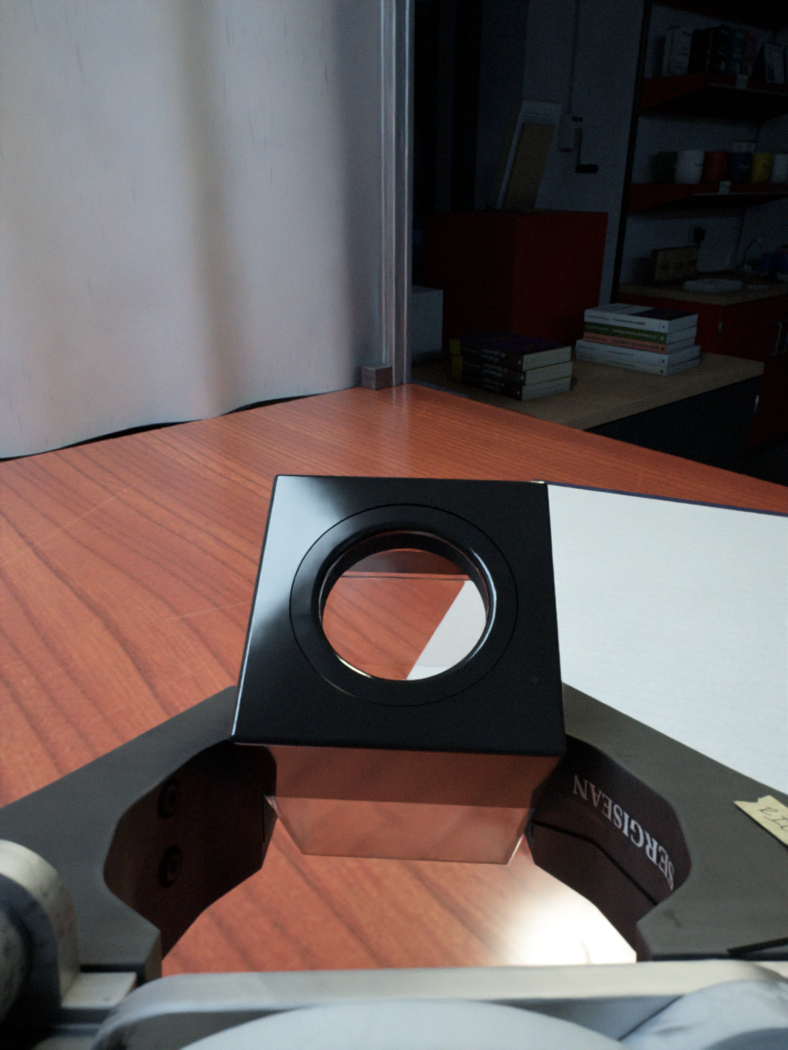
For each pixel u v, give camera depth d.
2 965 0.060
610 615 0.401
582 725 0.124
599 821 0.116
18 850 0.067
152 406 0.800
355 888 0.284
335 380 0.927
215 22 0.726
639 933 0.073
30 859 0.067
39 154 0.659
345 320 0.914
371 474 0.674
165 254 0.746
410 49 0.816
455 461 0.706
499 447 0.743
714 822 0.093
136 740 0.120
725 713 0.329
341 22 0.803
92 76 0.666
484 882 0.286
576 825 0.121
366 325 0.961
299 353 0.892
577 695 0.139
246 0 0.732
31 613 0.459
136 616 0.456
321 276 0.871
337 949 0.261
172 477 0.665
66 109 0.664
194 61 0.715
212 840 0.119
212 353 0.807
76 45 0.652
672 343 1.698
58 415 0.727
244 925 0.269
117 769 0.110
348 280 0.903
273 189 0.808
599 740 0.118
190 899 0.114
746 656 0.368
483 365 1.562
